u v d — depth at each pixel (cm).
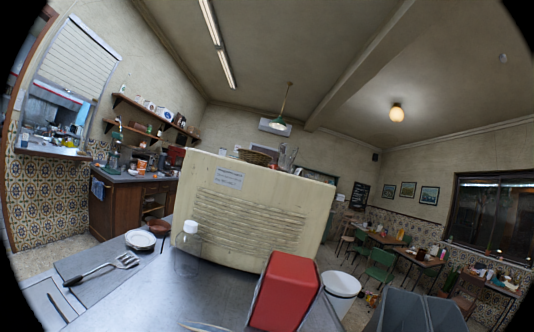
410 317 39.0
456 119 136.6
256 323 18.4
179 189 35.3
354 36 114.7
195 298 21.7
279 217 36.1
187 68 240.2
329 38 130.2
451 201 164.6
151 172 205.4
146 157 192.7
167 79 206.4
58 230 47.8
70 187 73.0
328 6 89.2
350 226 374.8
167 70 196.1
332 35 124.5
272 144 402.1
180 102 271.9
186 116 313.1
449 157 181.4
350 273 221.9
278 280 19.0
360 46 124.8
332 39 130.2
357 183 408.4
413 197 261.7
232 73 245.5
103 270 23.5
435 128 193.1
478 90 65.0
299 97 287.5
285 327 17.8
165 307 16.0
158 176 197.3
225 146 395.2
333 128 391.1
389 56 100.7
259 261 35.6
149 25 109.7
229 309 21.9
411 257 135.0
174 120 272.7
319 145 409.0
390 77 149.1
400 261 235.7
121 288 13.8
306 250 36.4
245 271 37.4
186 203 35.2
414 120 209.2
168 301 17.7
